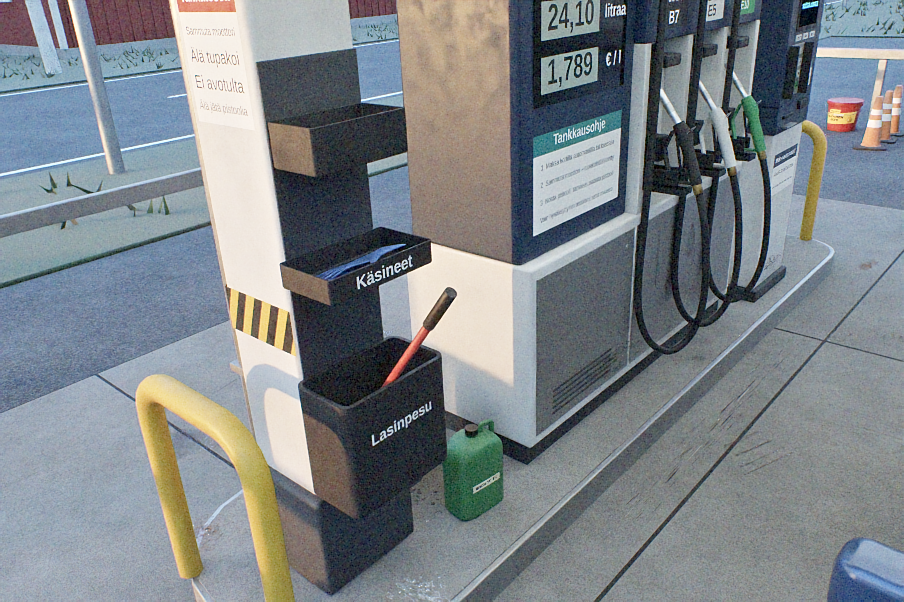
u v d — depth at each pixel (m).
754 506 2.477
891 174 5.988
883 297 3.901
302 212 1.672
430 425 1.908
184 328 3.961
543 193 2.230
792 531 2.362
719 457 2.727
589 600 2.146
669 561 2.269
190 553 2.112
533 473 2.507
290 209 1.645
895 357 3.328
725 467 2.672
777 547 2.302
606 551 2.320
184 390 1.748
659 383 2.999
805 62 3.319
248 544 2.258
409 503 2.209
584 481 2.462
